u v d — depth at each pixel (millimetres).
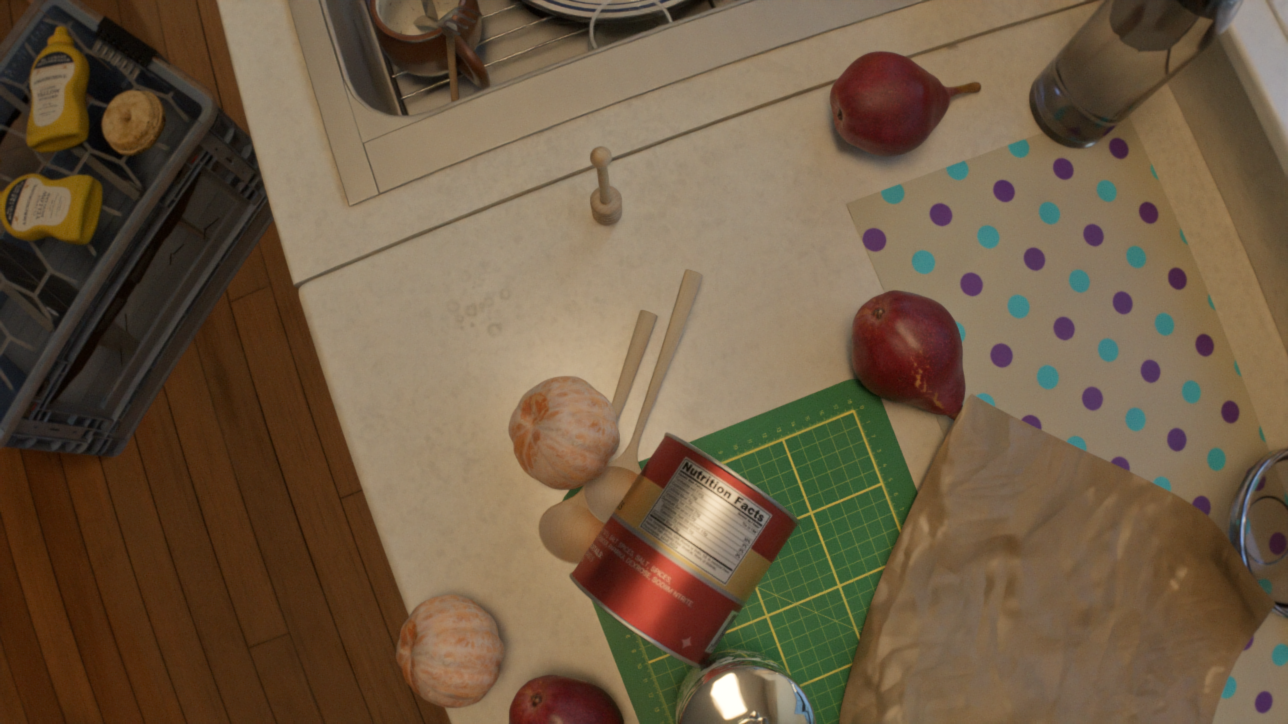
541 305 598
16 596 1448
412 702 1443
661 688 566
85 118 1167
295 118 612
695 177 610
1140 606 575
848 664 569
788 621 572
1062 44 629
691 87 618
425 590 574
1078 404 594
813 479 584
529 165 610
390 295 598
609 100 613
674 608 483
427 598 574
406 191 606
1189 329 602
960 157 615
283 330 1516
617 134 613
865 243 606
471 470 584
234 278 1526
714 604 491
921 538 571
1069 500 581
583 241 604
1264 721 568
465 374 592
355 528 1477
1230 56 525
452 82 740
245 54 618
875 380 551
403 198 606
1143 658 571
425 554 577
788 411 589
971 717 550
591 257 602
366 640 1455
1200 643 571
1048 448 579
